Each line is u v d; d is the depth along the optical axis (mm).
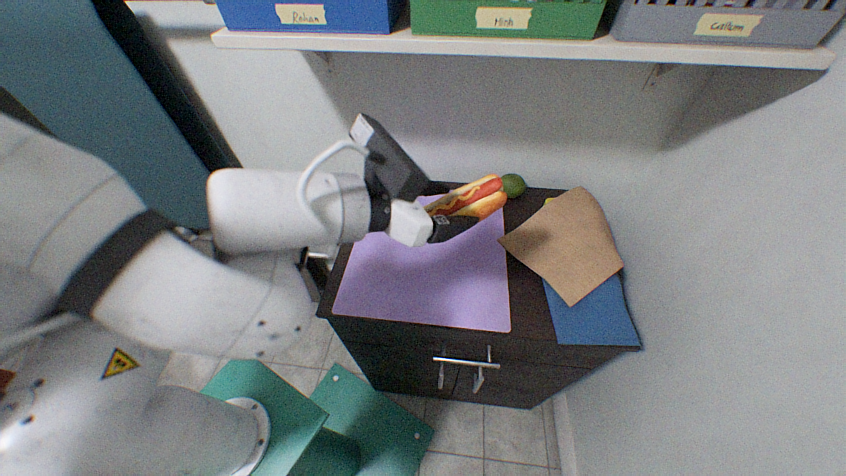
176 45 626
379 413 1139
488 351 611
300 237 268
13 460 203
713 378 501
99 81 598
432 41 390
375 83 642
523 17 370
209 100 720
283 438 462
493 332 542
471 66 593
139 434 269
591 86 595
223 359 1286
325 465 709
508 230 698
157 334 193
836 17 333
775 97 437
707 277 530
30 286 228
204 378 1237
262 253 278
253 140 799
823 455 348
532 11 365
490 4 364
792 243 400
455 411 1151
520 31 382
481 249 661
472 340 610
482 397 1019
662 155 673
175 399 325
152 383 284
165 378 1238
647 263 695
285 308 238
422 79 624
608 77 579
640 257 722
